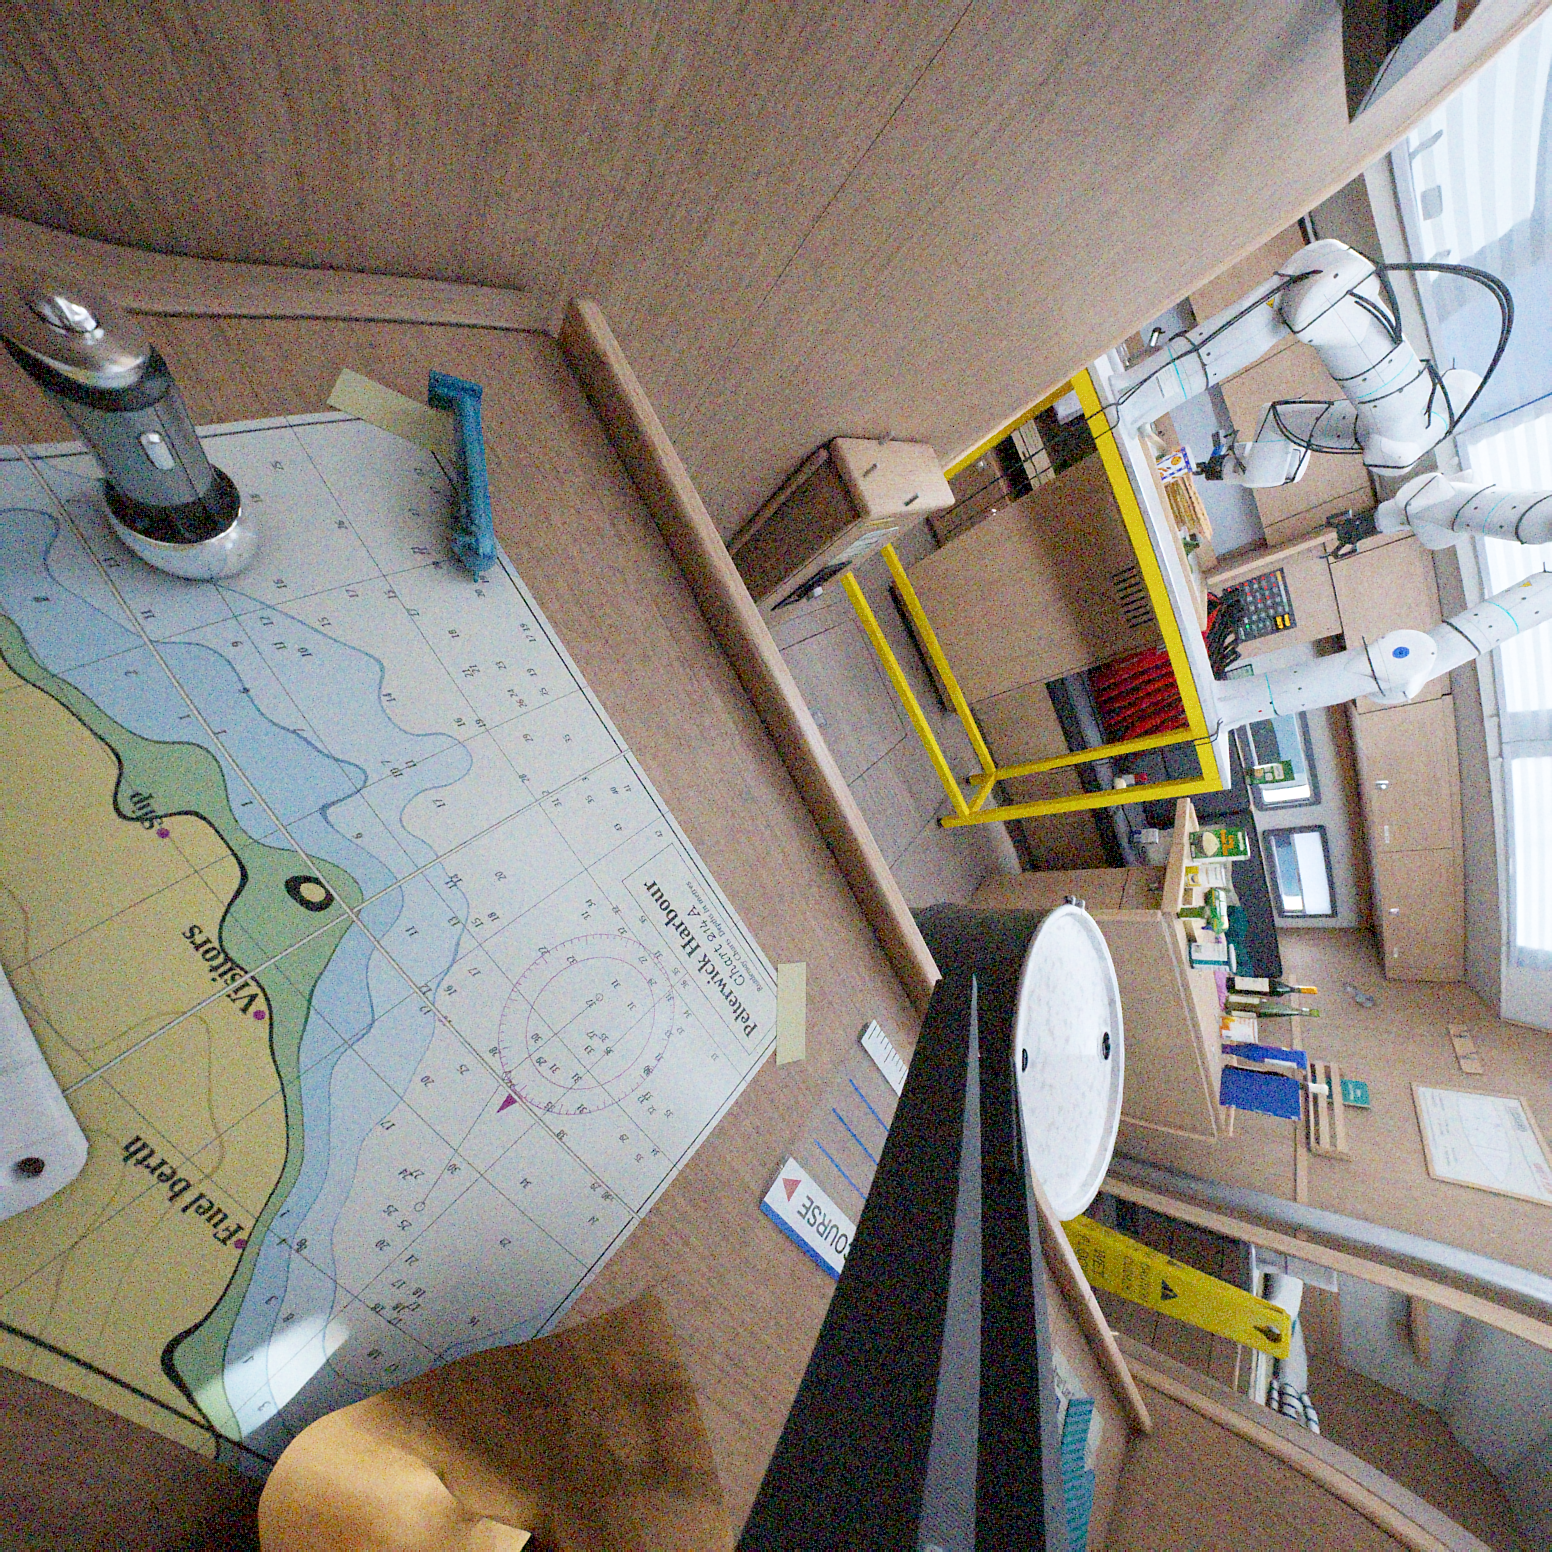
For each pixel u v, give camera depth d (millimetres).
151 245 104
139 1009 92
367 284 140
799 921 226
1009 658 1693
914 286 296
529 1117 142
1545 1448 1779
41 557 88
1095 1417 370
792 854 230
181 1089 94
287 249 122
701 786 202
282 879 114
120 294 99
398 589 139
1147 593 1284
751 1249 184
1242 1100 1438
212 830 106
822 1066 222
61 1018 83
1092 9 158
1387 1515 908
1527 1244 1115
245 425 116
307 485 126
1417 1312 2014
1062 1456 319
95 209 95
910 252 262
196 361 109
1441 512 925
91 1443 75
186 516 93
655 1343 113
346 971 119
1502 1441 1891
